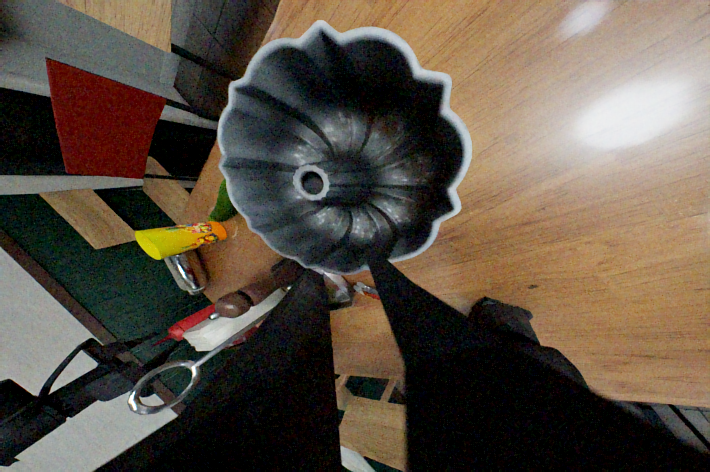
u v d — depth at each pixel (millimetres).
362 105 201
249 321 361
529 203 191
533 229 199
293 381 55
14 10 643
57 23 705
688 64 124
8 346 719
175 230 376
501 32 151
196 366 207
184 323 425
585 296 206
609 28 130
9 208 887
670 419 909
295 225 278
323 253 256
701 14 116
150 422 832
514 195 193
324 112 217
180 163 1388
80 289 896
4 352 708
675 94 131
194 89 1237
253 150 228
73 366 784
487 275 240
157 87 997
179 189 1011
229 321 340
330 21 193
